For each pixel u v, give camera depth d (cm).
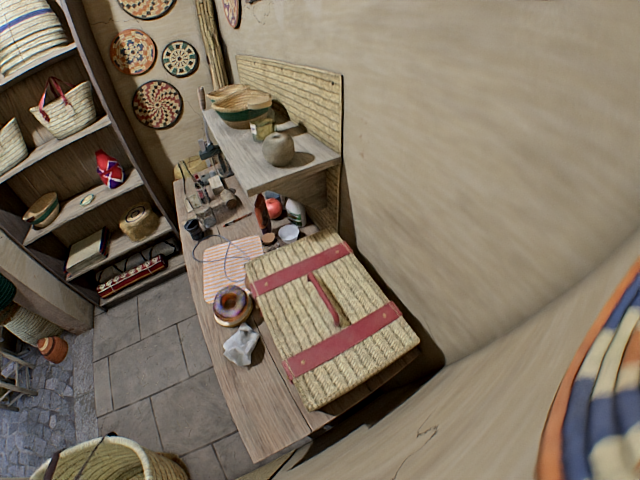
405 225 45.0
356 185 54.7
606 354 6.4
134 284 150.3
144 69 94.1
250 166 51.7
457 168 29.4
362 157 47.9
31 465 57.6
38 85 63.8
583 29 10.0
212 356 57.5
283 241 85.9
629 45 7.6
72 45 53.3
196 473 81.7
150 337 132.9
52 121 67.0
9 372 93.4
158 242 168.3
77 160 98.7
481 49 18.9
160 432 93.8
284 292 50.3
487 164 25.1
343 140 51.2
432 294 45.5
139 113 107.2
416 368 64.8
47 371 103.1
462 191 30.2
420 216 40.2
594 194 15.1
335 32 36.3
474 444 11.7
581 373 7.0
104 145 104.9
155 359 123.1
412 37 25.1
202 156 103.7
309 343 42.6
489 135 23.2
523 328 25.0
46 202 94.4
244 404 49.4
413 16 23.1
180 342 132.3
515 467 6.9
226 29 89.7
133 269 145.7
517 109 18.9
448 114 26.8
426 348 55.3
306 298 49.3
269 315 46.7
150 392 108.5
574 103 13.7
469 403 19.2
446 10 19.4
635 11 5.9
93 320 136.0
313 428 45.9
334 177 61.5
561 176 17.6
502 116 20.8
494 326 32.9
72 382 102.7
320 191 67.5
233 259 80.3
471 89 22.4
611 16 7.6
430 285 45.0
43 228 87.7
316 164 51.4
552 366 12.0
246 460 89.4
